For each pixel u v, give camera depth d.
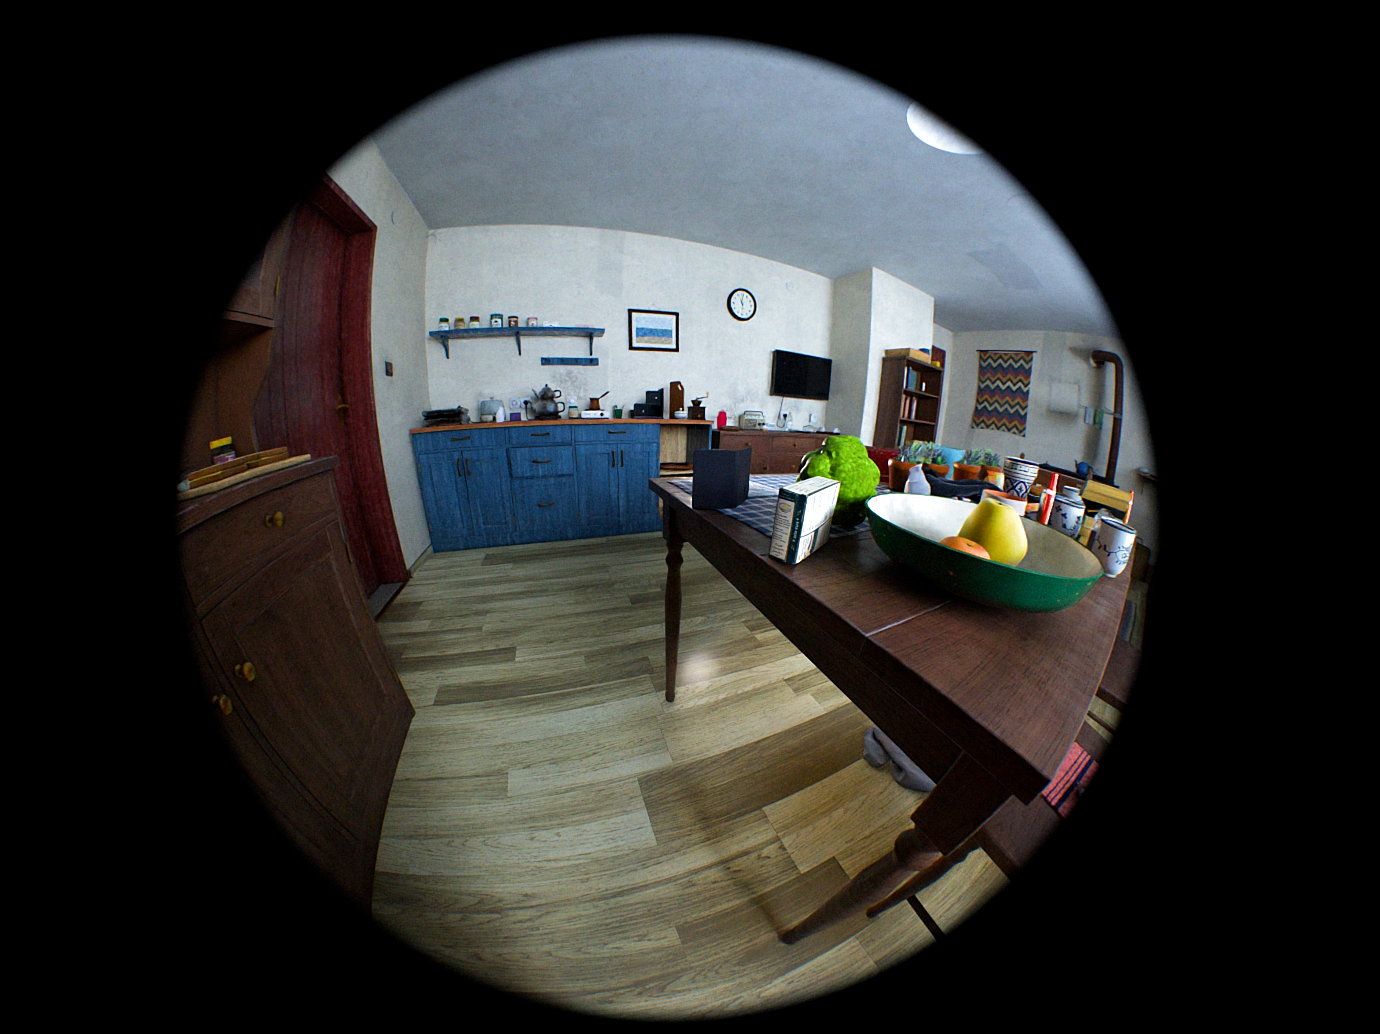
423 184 1.217
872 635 0.245
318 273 0.888
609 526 2.494
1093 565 0.207
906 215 1.503
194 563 0.219
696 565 2.067
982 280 1.983
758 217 1.935
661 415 2.449
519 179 1.422
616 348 2.532
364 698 0.652
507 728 0.912
